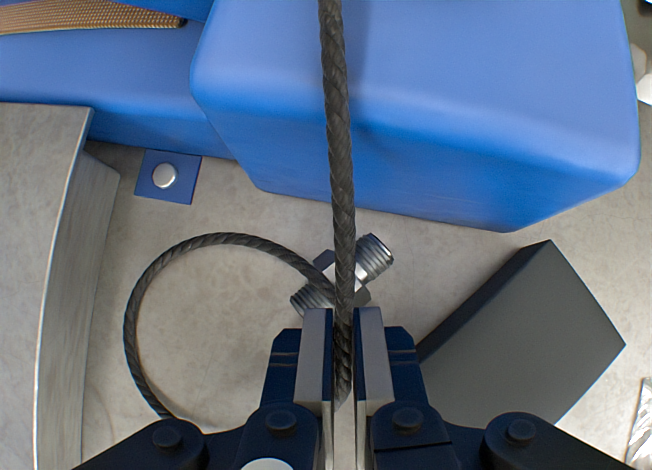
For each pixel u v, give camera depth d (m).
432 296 0.155
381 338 0.095
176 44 0.121
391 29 0.080
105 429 0.148
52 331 0.126
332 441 0.081
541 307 0.129
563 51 0.079
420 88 0.077
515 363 0.126
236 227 0.160
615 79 0.078
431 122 0.079
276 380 0.088
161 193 0.160
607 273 0.155
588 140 0.076
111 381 0.151
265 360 0.152
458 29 0.080
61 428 0.131
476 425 0.123
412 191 0.119
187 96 0.119
